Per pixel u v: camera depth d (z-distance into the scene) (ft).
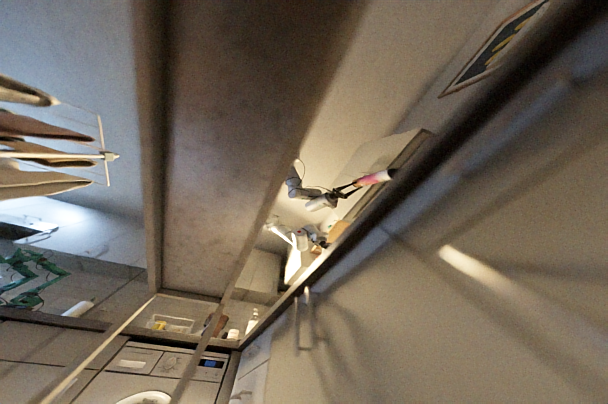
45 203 5.553
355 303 1.042
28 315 2.438
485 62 3.036
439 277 0.688
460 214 0.731
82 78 4.438
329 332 1.131
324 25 0.790
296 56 0.855
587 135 0.508
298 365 1.269
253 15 0.777
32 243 4.138
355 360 0.855
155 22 0.759
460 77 3.458
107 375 2.229
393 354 0.707
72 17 3.800
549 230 0.488
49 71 4.369
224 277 1.995
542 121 0.625
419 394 0.574
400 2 3.564
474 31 3.783
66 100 4.735
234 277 1.833
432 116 3.735
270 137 1.081
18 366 2.053
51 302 3.772
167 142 1.114
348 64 4.156
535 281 0.467
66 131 1.673
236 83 0.924
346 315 1.063
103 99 4.701
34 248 4.134
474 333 0.525
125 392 2.148
